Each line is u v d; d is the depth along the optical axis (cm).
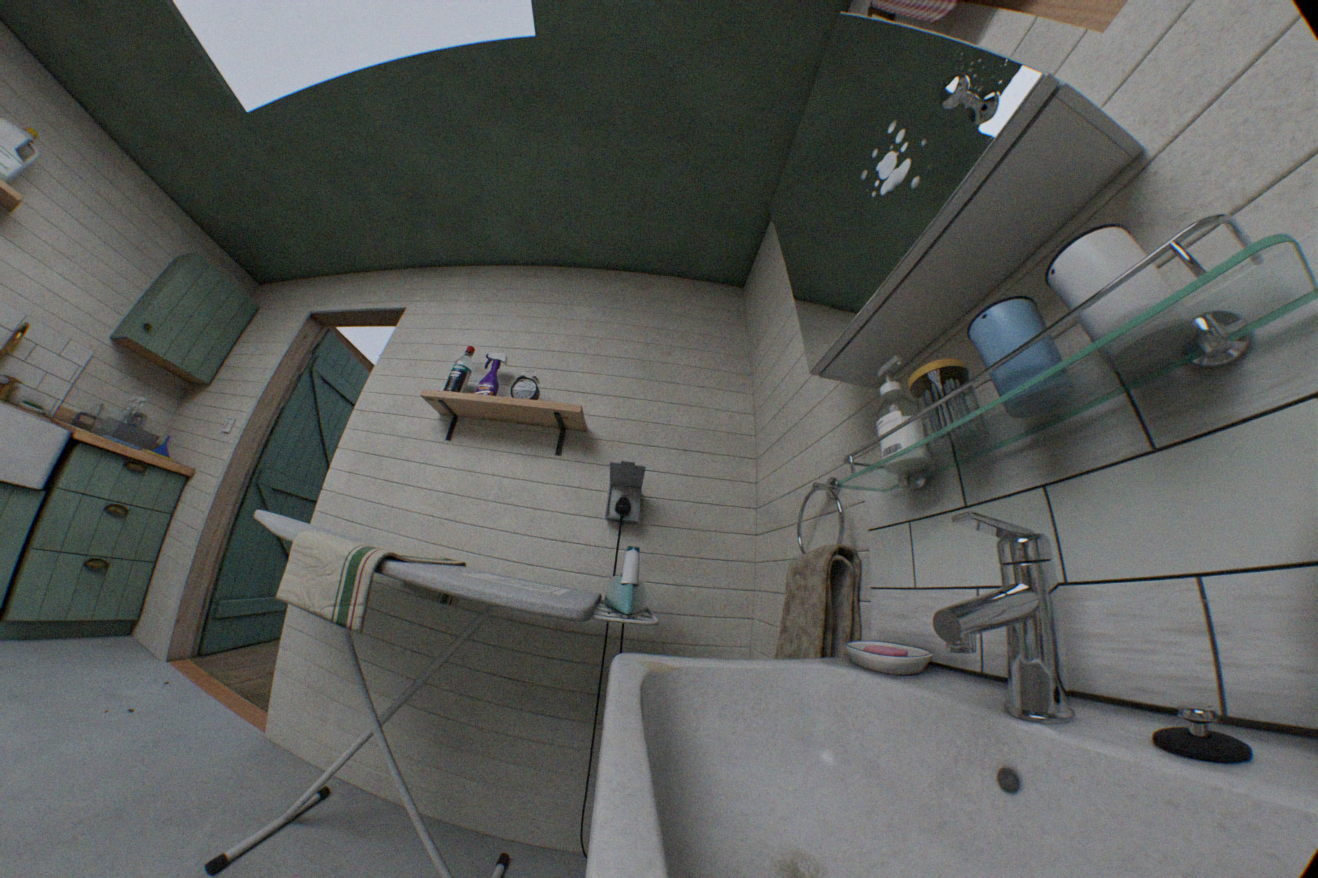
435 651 83.6
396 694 76.9
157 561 80.8
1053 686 12.1
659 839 8.6
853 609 47.0
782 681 34.6
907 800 17.4
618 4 51.9
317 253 134.5
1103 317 11.7
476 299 138.6
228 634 98.8
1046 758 9.8
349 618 45.1
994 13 16.0
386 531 97.3
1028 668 13.9
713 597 93.8
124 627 63.5
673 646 87.9
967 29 20.2
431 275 146.4
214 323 114.7
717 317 137.0
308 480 159.9
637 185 105.8
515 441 111.7
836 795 22.4
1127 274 9.0
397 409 115.4
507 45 61.5
